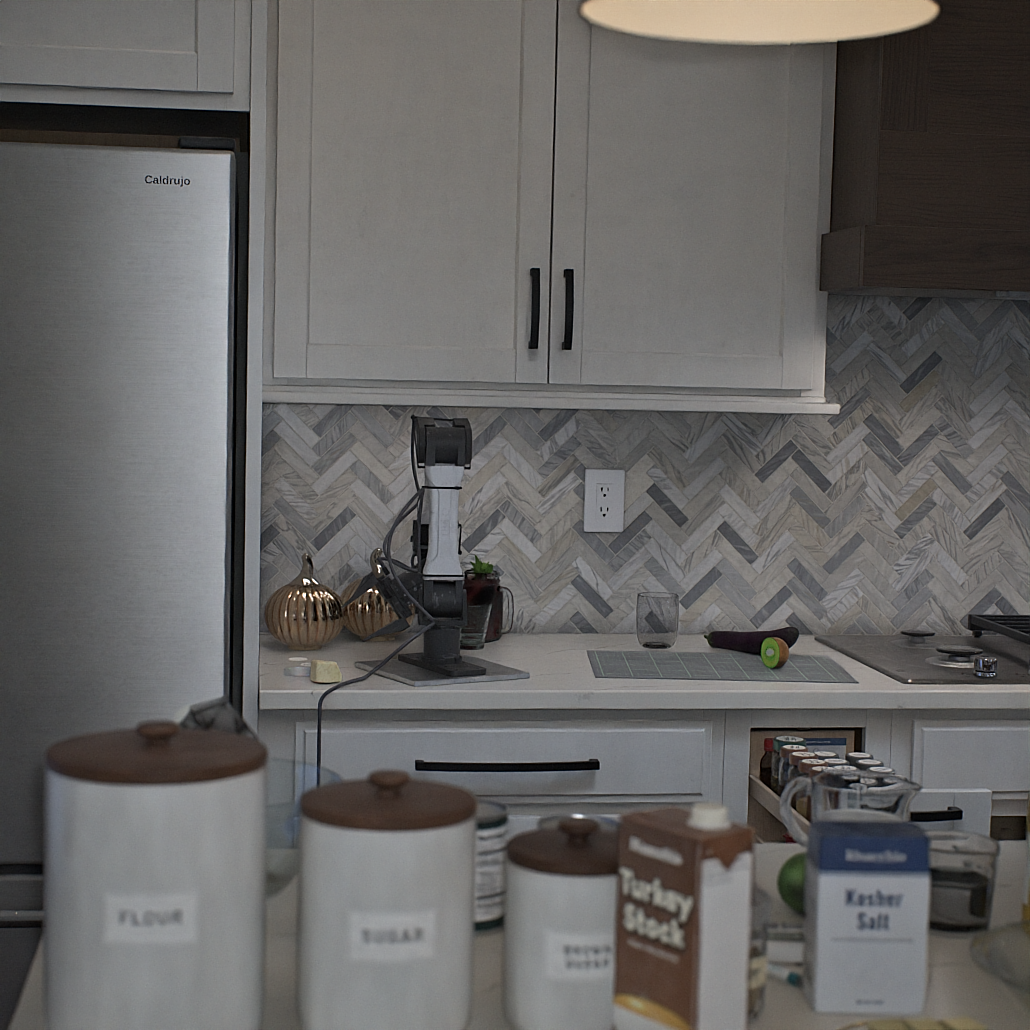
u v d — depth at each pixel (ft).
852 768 9.846
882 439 12.494
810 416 12.415
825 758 10.133
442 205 10.966
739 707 10.318
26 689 9.488
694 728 10.379
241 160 11.807
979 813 8.955
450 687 10.191
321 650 11.371
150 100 9.759
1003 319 12.540
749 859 4.612
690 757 10.372
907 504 12.555
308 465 11.997
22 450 9.388
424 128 10.915
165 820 4.582
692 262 11.194
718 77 11.124
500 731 10.217
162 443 9.478
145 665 9.558
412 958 4.746
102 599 9.502
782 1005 5.227
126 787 4.567
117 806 4.573
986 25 10.527
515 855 4.920
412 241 10.960
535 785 10.266
